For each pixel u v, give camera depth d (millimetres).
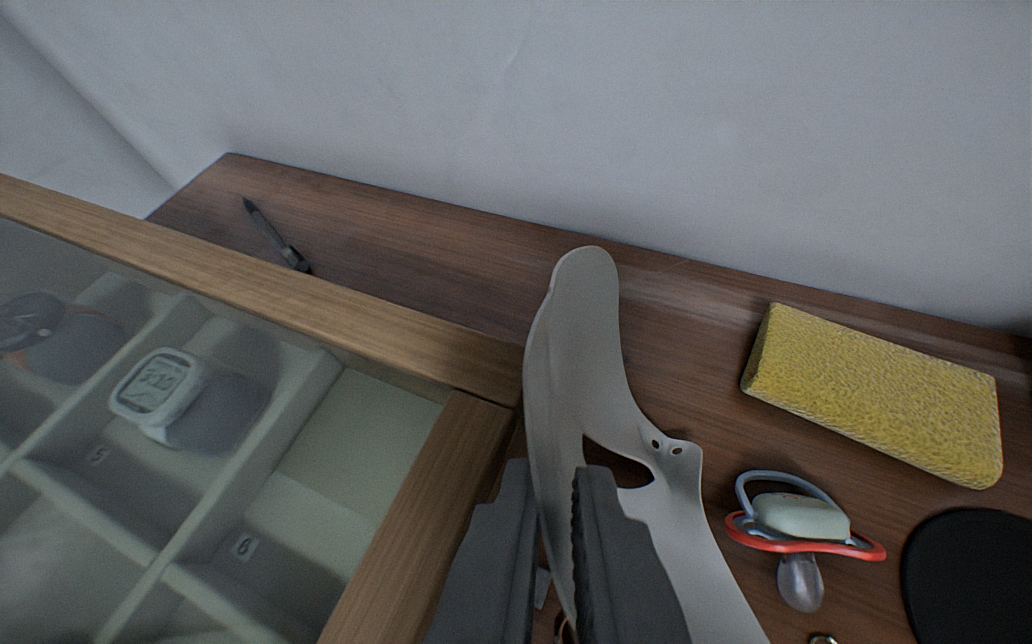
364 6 248
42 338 245
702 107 217
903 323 254
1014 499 198
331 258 335
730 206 257
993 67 161
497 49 236
